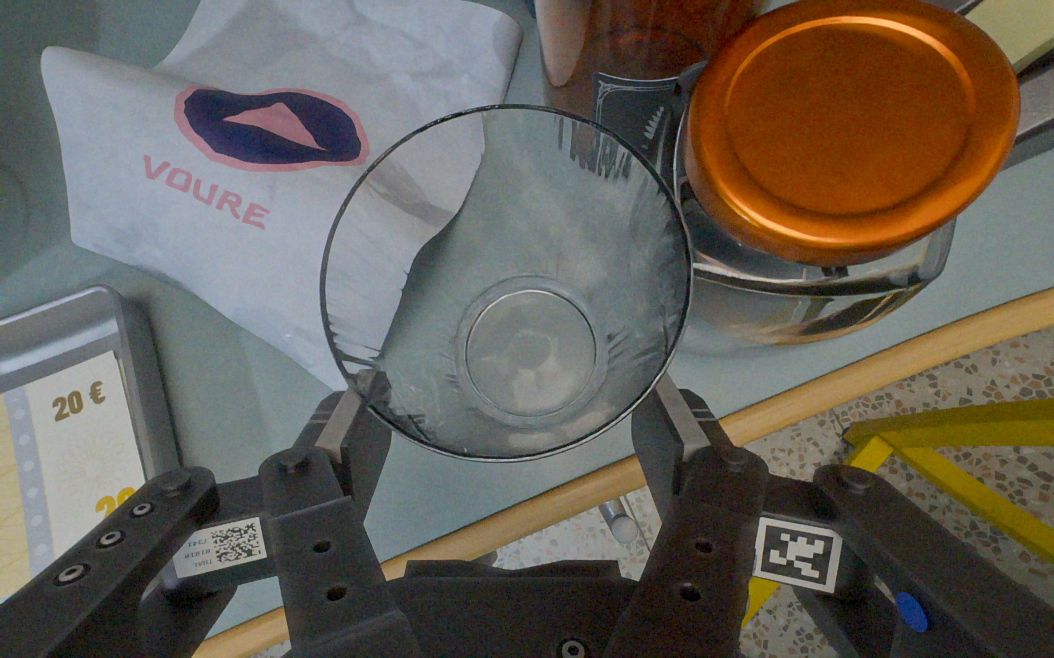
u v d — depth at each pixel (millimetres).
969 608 77
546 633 73
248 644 217
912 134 124
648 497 1057
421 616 76
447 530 217
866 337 214
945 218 119
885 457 899
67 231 268
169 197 217
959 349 210
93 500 231
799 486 107
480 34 251
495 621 75
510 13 265
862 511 93
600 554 1045
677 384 219
